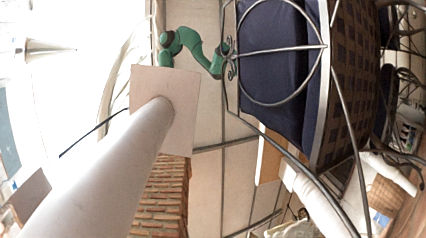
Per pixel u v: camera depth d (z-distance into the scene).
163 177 1.305
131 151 0.212
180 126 0.611
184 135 0.623
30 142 1.416
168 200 1.050
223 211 2.817
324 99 0.185
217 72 0.796
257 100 0.450
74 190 0.091
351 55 0.182
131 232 0.726
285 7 0.255
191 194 2.432
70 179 0.098
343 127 0.227
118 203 0.135
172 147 0.632
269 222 3.693
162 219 0.867
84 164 0.128
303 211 2.592
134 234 0.726
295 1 0.226
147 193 1.101
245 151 2.562
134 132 0.253
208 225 2.805
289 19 0.253
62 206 0.068
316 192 0.394
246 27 0.441
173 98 0.576
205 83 2.023
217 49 0.732
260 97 0.430
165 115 0.453
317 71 0.208
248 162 2.658
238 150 2.502
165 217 0.881
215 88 2.088
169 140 0.622
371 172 0.960
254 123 2.470
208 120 2.178
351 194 1.314
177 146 0.633
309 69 0.240
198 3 1.694
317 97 0.216
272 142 0.369
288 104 0.311
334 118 0.213
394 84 0.246
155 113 0.389
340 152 0.248
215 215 2.776
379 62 0.181
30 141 1.419
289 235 0.897
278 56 0.319
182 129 0.615
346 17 0.155
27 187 0.289
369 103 0.229
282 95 0.330
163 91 0.564
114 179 0.148
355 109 0.222
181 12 1.664
